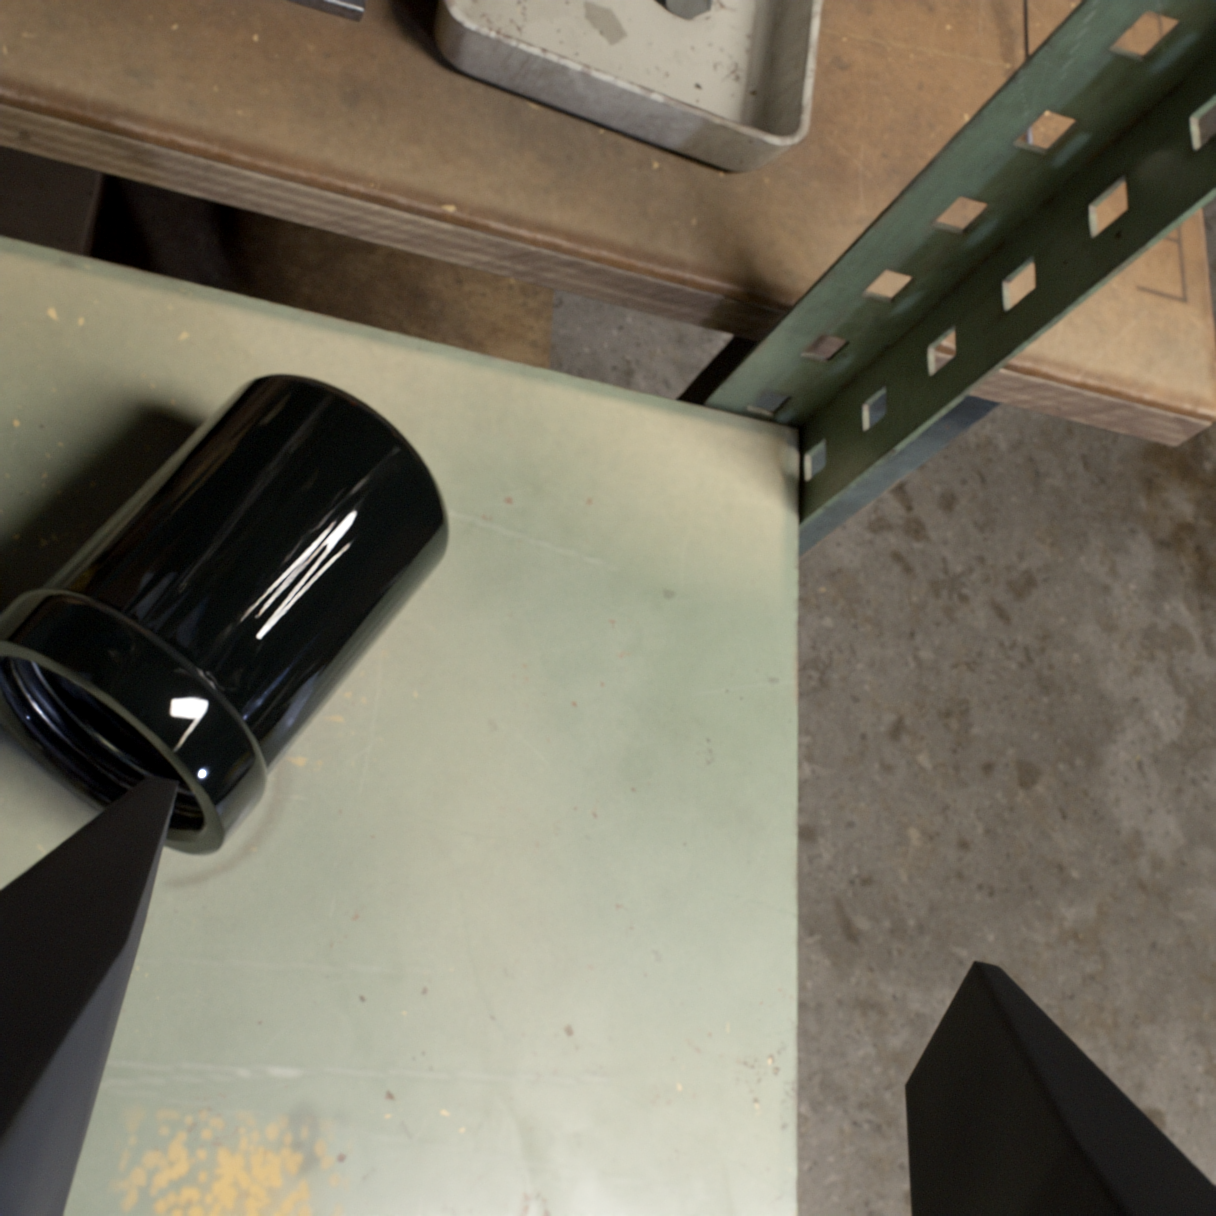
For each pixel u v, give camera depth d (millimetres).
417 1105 452
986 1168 88
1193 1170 81
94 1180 418
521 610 514
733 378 550
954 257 483
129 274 506
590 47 543
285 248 1210
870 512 1614
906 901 1480
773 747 529
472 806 487
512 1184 453
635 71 547
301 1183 434
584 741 507
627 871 497
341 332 525
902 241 477
